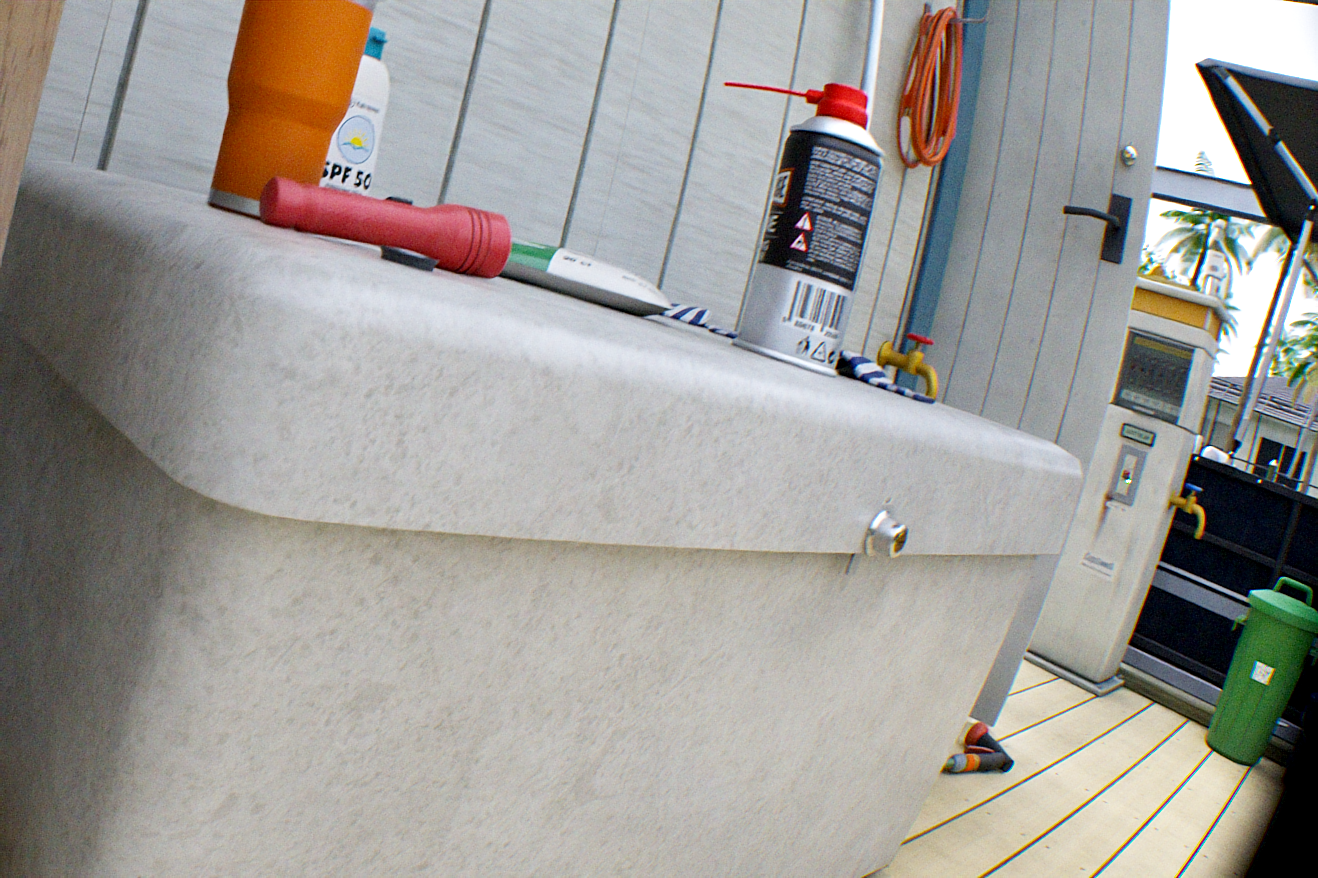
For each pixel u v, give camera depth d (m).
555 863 0.699
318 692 0.570
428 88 1.209
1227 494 2.147
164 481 0.578
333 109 0.713
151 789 0.560
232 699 0.550
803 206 0.796
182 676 0.550
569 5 1.259
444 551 0.577
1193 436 1.841
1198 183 4.108
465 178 1.251
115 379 0.608
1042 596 1.519
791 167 0.813
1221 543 2.121
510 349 0.535
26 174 0.879
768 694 0.752
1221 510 2.158
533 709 0.639
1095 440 1.478
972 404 1.719
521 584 0.605
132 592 0.592
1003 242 1.695
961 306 1.764
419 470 0.525
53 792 0.653
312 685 0.567
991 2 1.729
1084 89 1.547
